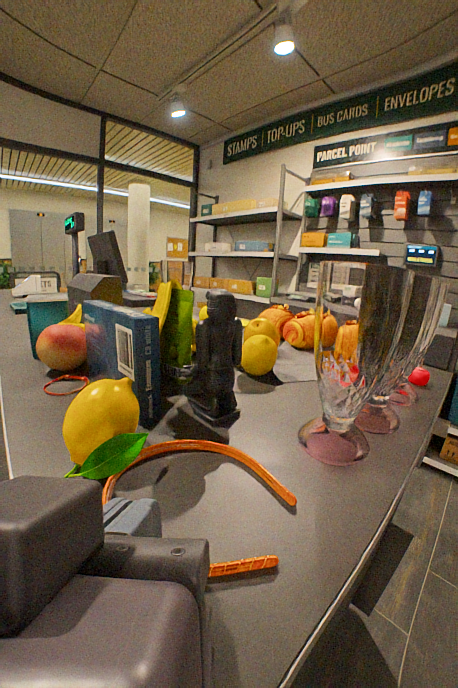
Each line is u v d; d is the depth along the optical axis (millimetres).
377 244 1858
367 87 1628
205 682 59
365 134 1751
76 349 394
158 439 270
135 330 258
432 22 1170
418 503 1273
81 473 204
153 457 242
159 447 247
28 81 1735
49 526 52
